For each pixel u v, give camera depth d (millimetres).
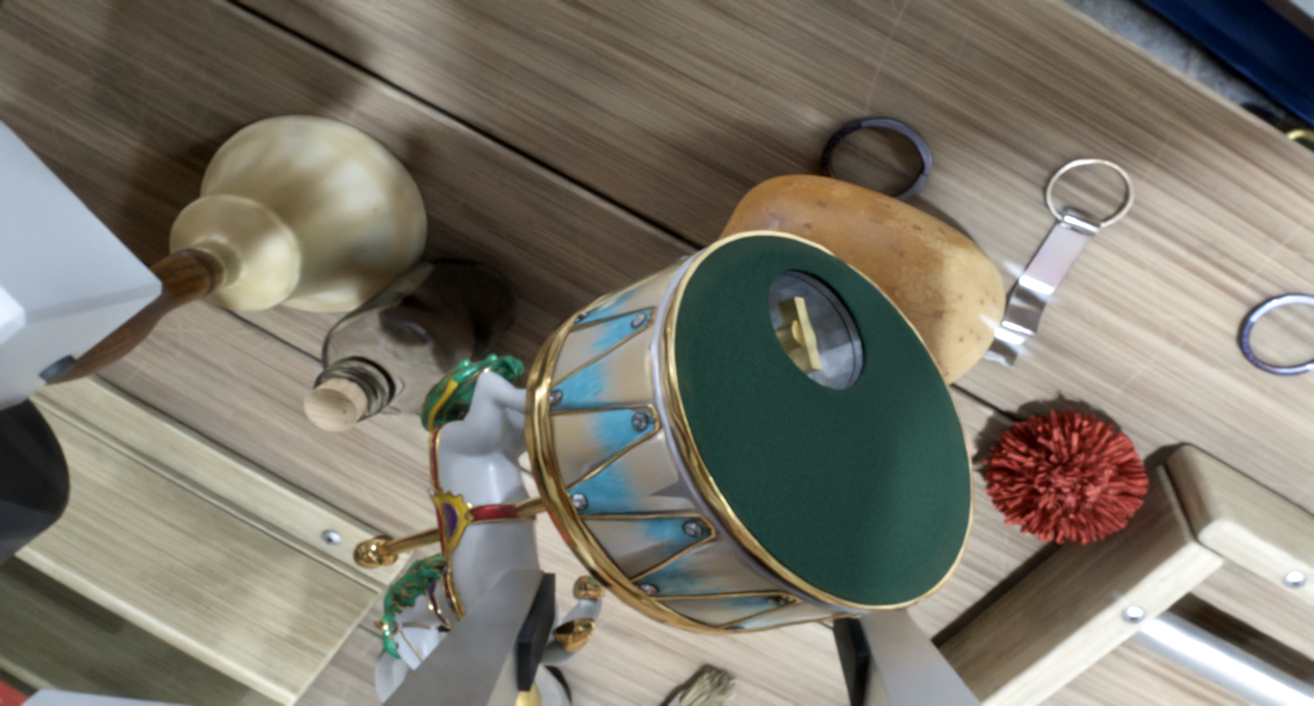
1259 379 352
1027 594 387
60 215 160
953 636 414
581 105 357
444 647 175
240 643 390
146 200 403
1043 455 343
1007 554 397
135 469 438
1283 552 316
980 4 320
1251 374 351
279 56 369
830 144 344
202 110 383
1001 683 358
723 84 345
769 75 341
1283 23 873
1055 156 335
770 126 348
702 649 443
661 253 373
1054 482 343
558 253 380
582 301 386
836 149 347
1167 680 408
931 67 331
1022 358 365
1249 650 396
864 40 331
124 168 399
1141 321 351
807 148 349
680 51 343
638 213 375
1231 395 356
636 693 460
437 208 382
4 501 152
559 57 351
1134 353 356
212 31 369
